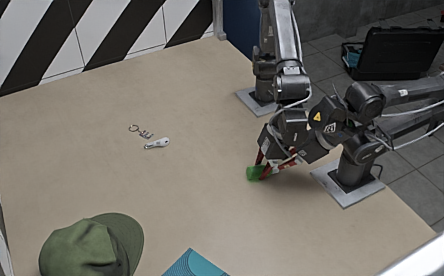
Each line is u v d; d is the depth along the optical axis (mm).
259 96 1304
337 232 954
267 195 1045
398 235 939
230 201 1034
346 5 2994
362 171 1014
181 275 867
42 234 968
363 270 876
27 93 1409
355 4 2973
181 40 1617
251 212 1006
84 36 1418
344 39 3141
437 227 1831
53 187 1081
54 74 1450
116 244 866
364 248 918
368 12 3241
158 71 1484
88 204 1036
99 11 1389
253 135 1215
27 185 1087
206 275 865
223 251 926
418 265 130
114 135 1231
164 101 1349
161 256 920
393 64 2522
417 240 926
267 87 1272
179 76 1456
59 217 1006
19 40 1315
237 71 1470
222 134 1222
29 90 1423
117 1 1397
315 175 1077
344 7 3021
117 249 864
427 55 2467
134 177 1102
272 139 980
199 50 1586
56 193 1065
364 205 1010
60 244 806
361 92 866
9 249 935
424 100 987
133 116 1296
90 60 1485
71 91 1408
